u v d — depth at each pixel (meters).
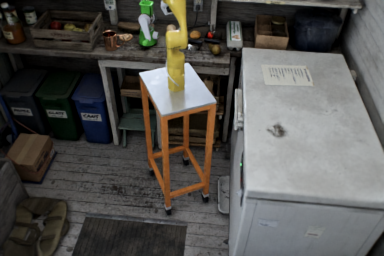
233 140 2.413
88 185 2.532
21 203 2.260
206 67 2.219
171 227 2.293
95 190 2.501
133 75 2.886
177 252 2.167
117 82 2.951
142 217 2.347
